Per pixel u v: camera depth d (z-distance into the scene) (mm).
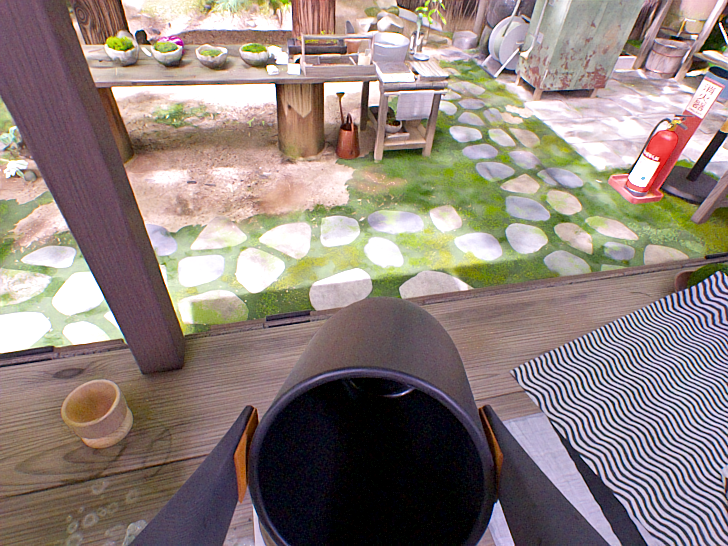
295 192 2337
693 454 539
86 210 389
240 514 458
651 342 663
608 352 643
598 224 2317
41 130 336
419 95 2342
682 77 3943
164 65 2132
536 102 3426
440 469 187
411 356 147
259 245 2013
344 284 1869
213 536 118
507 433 144
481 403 570
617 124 3234
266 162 2531
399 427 235
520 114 3249
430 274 1949
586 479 509
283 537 149
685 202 2518
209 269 1880
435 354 160
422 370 139
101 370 566
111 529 441
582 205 2437
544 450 530
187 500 117
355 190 2388
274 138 2737
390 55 2441
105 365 571
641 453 535
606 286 745
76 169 362
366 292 1844
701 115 2244
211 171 2426
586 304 712
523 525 118
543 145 2917
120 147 2336
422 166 2618
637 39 4817
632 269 784
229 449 138
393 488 192
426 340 169
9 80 309
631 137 3094
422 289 1880
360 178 2477
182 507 115
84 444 498
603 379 608
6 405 525
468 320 669
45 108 326
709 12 3760
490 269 2008
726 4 3751
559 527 108
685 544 467
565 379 604
